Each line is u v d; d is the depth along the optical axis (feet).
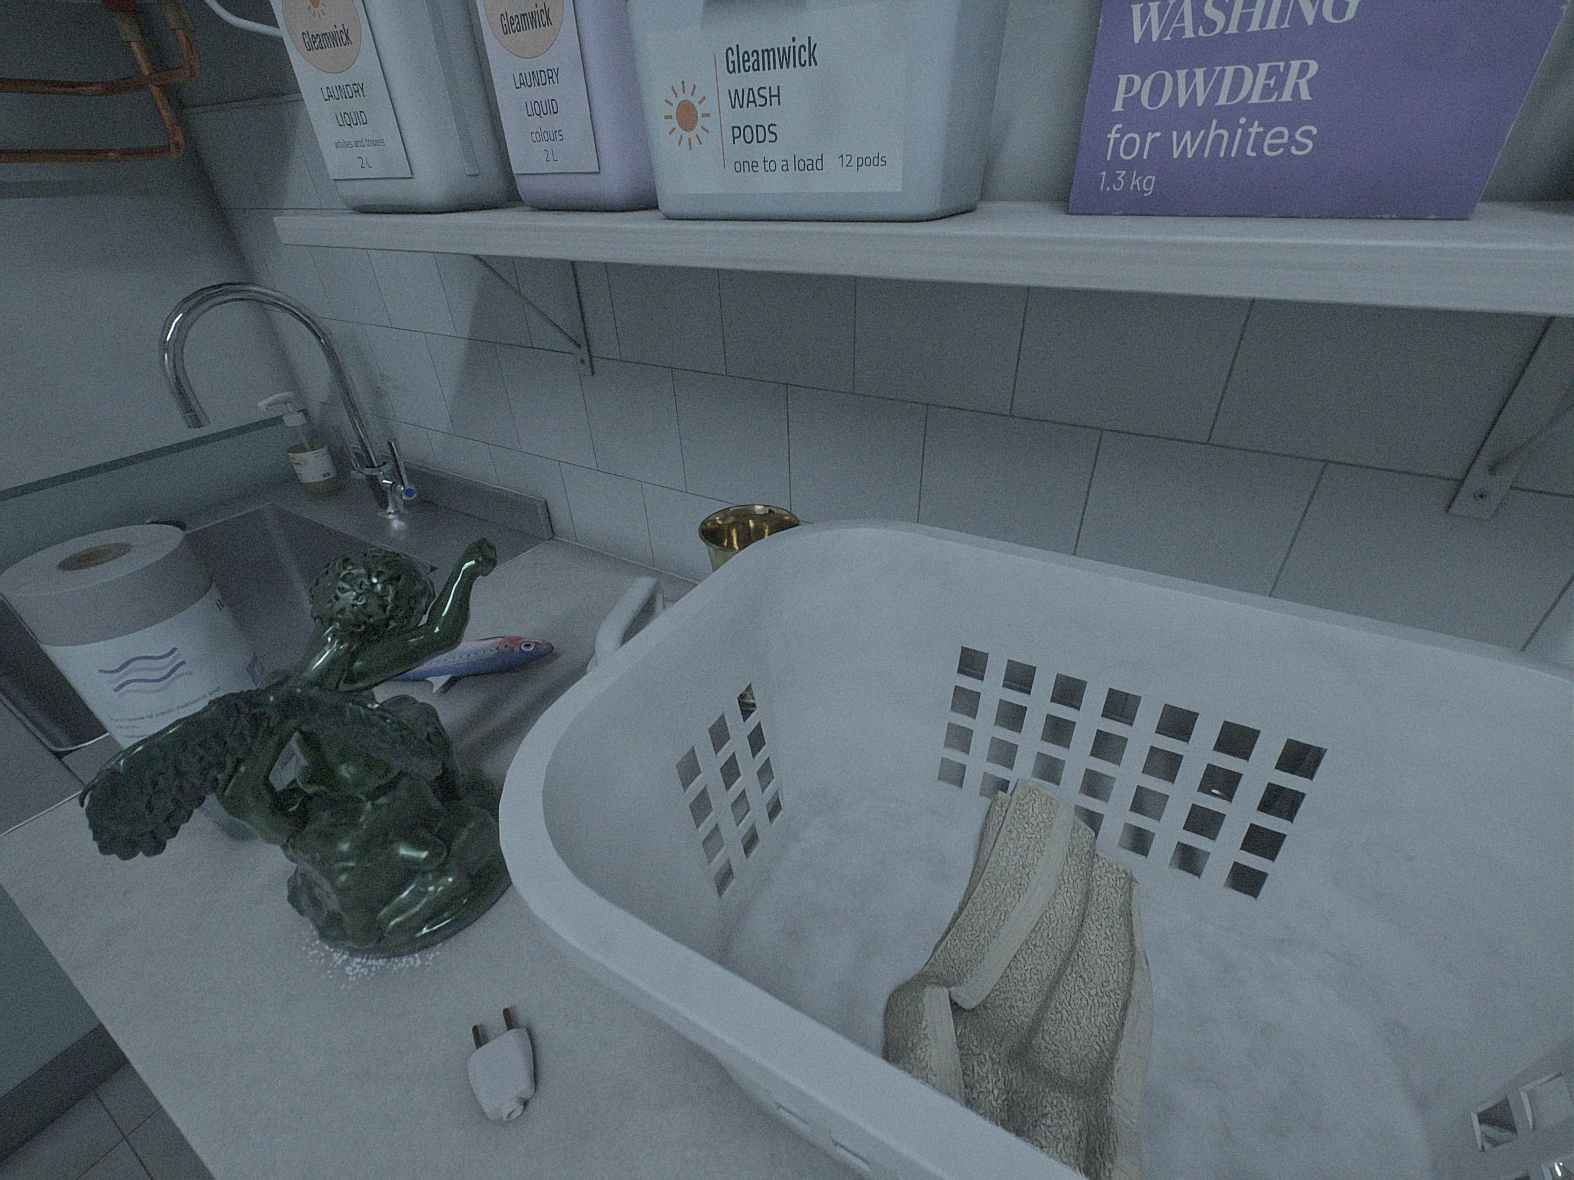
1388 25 0.908
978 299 1.790
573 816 1.038
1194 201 1.109
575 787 1.070
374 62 1.629
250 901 1.700
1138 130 1.109
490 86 2.295
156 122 3.208
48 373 3.120
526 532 3.361
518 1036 1.379
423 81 1.681
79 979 1.545
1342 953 1.413
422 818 1.617
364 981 1.524
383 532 3.429
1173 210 1.130
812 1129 1.121
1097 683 1.501
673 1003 0.717
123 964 1.572
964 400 1.939
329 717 1.238
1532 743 1.146
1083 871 1.558
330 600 1.420
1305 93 0.981
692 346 2.349
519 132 1.684
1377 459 1.514
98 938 1.627
